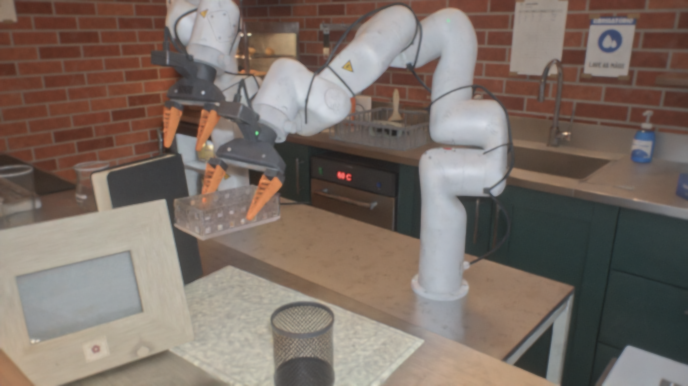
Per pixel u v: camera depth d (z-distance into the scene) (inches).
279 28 109.81
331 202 92.66
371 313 34.48
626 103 79.12
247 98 32.21
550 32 83.66
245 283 38.19
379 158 82.45
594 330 66.99
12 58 95.46
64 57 102.05
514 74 89.04
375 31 39.41
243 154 33.58
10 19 93.86
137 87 114.40
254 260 42.33
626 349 21.35
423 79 101.19
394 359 29.44
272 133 34.23
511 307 42.70
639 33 75.88
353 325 32.80
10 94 96.37
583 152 81.73
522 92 89.12
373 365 28.93
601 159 78.28
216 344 30.86
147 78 115.72
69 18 101.33
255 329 32.35
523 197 69.09
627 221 61.33
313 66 119.21
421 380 27.95
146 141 118.52
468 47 42.90
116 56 109.61
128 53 111.40
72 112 105.21
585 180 67.39
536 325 40.21
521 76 88.60
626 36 76.85
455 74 42.99
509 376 28.26
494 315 41.52
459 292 44.30
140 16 111.76
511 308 42.55
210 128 37.06
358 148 84.86
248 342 31.02
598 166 78.80
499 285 46.32
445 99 42.66
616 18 77.15
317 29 115.84
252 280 38.64
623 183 65.60
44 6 97.69
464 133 42.11
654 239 59.88
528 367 74.94
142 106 116.14
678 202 58.50
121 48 110.07
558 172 82.95
